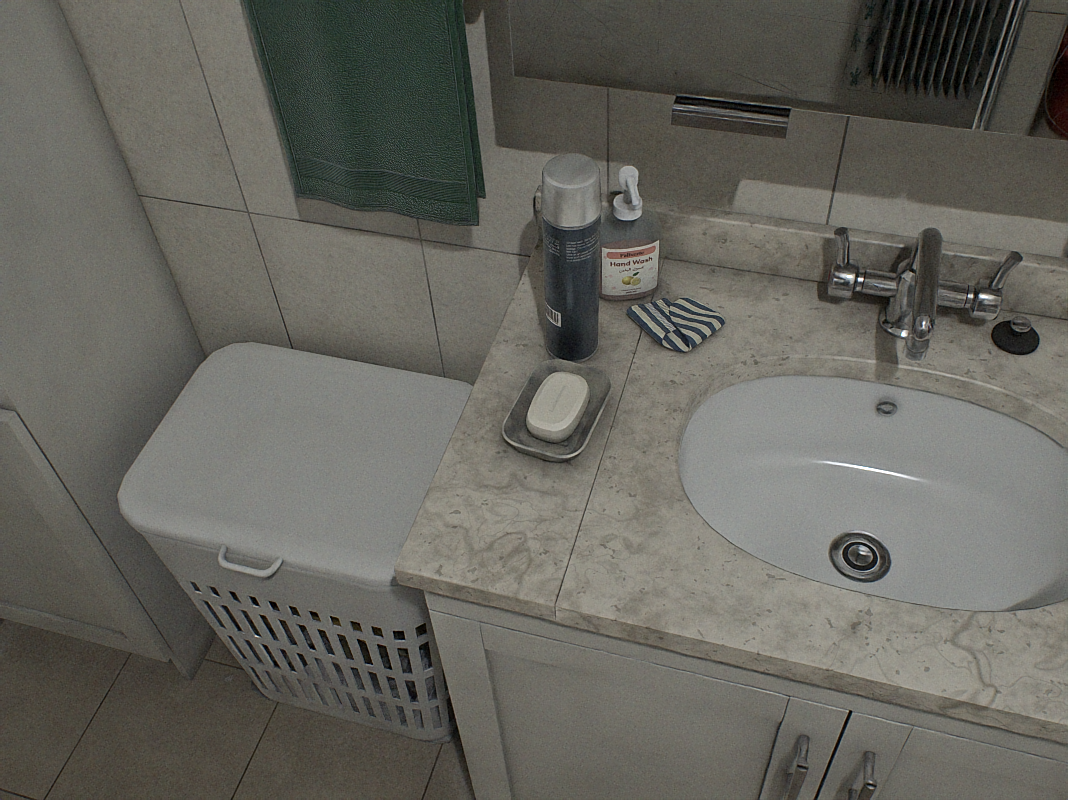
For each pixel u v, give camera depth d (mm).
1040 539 1123
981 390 1096
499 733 1258
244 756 1749
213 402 1492
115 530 1541
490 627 1058
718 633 917
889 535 1167
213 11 1191
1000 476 1153
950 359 1114
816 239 1158
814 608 928
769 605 932
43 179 1268
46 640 1912
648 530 991
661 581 954
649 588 950
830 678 899
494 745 1289
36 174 1255
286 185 1363
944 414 1146
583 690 1122
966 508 1176
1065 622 907
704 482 1198
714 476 1208
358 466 1402
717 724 1091
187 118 1325
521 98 1159
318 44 1066
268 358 1542
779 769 1109
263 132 1306
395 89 1083
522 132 1193
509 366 1140
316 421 1458
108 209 1395
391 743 1751
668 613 932
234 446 1436
